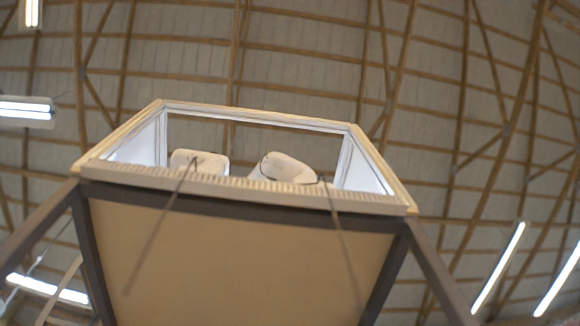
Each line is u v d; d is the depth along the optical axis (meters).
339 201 0.676
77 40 3.099
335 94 4.922
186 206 0.658
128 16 4.582
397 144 5.079
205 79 4.755
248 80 4.844
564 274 3.933
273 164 0.947
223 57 4.777
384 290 0.783
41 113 2.589
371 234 0.746
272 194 0.664
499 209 5.434
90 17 4.523
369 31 4.691
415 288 5.444
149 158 1.250
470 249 5.454
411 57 4.984
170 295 0.818
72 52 4.575
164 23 4.646
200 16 4.678
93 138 4.748
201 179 0.665
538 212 5.523
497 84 4.038
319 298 0.833
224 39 4.709
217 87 4.820
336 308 0.854
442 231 5.172
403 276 5.392
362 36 4.892
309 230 0.734
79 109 3.419
